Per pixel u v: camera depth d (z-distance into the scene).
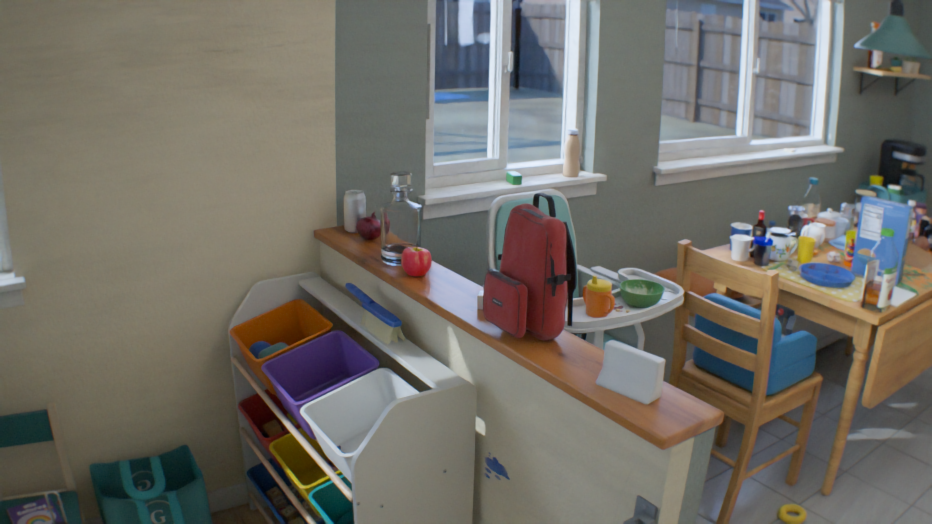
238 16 2.109
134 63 1.979
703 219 3.468
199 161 2.165
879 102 4.209
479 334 1.714
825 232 3.016
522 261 1.640
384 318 1.963
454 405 1.731
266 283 2.325
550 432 1.585
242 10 2.110
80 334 2.085
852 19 3.834
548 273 1.602
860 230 2.597
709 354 2.544
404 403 1.652
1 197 1.919
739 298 3.215
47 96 1.863
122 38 1.940
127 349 2.180
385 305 2.127
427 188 2.705
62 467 2.053
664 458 1.312
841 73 3.876
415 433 1.691
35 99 1.846
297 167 2.342
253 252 2.335
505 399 1.707
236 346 2.321
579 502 1.534
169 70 2.042
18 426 1.964
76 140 1.944
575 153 2.901
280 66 2.223
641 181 3.173
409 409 1.664
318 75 2.298
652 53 3.026
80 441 2.155
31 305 1.979
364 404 1.934
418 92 2.501
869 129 4.201
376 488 1.673
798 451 2.597
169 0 1.983
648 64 3.028
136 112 2.021
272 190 2.317
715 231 3.542
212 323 2.317
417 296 1.922
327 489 1.942
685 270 2.471
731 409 2.418
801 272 2.572
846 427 2.455
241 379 2.358
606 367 1.472
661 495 1.329
